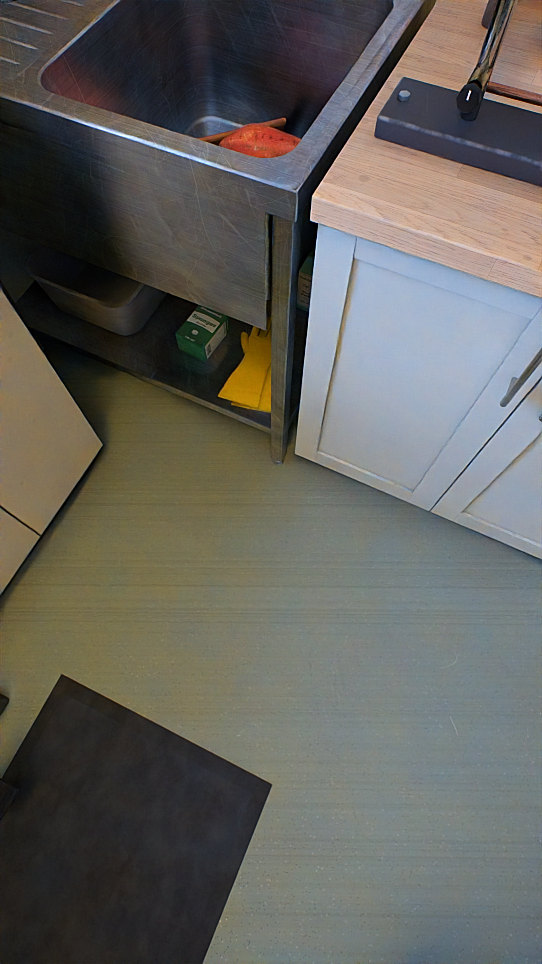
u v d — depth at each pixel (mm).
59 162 821
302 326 1453
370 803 1164
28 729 1230
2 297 904
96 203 864
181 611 1337
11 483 1137
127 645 1305
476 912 1084
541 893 1096
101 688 1265
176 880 1103
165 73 1017
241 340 1416
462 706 1242
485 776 1183
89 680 1272
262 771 1191
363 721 1231
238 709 1243
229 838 1132
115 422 1564
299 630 1316
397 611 1333
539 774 1184
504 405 807
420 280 731
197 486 1477
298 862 1121
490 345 784
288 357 1035
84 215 905
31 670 1283
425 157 686
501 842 1132
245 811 1152
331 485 1475
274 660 1287
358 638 1307
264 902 1094
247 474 1491
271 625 1321
